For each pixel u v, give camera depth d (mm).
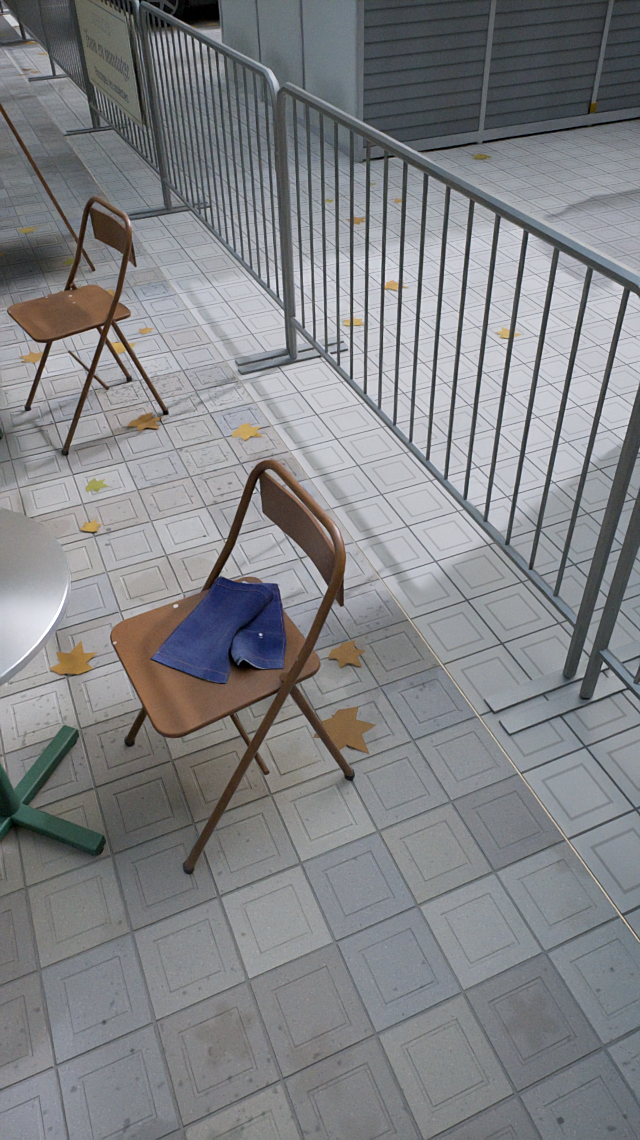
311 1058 1608
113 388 3562
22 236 4934
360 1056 1609
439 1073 1584
